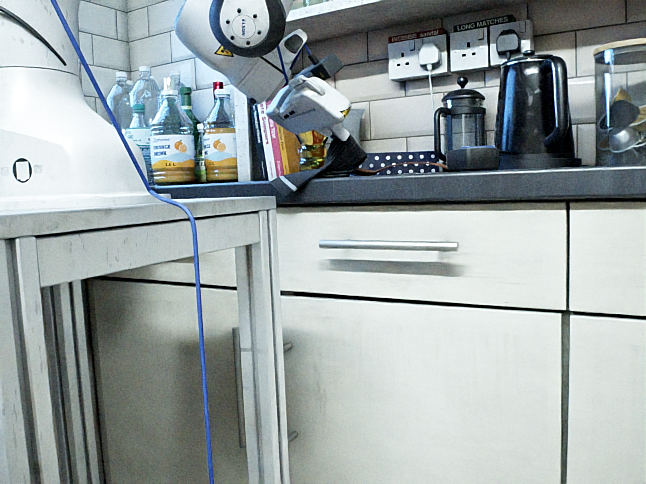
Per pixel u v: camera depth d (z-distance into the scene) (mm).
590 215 713
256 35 722
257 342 694
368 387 907
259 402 710
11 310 375
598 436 733
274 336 711
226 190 992
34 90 550
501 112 1100
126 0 1875
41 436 394
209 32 810
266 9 709
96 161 529
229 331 1048
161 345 1148
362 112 1421
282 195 931
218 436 1091
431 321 840
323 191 890
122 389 1229
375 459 914
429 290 837
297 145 1388
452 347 827
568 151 1060
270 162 1370
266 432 702
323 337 942
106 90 1817
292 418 993
